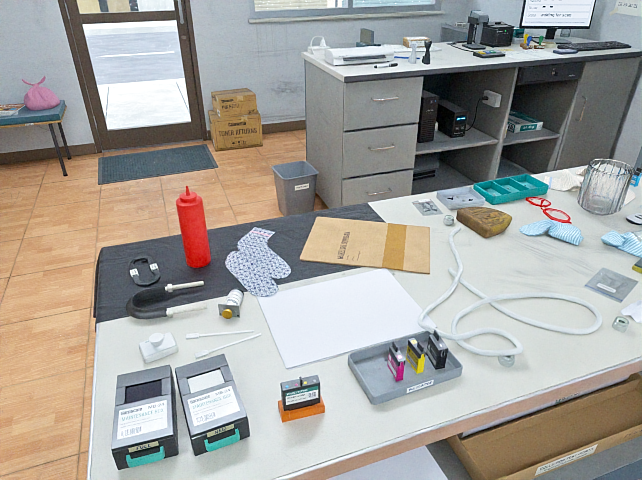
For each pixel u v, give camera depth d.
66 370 1.875
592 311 0.937
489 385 0.783
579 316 0.931
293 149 3.959
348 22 4.066
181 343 0.869
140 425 0.664
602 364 0.823
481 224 1.185
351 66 2.465
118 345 0.864
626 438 1.337
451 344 0.865
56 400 1.750
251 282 1.021
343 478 1.253
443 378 0.781
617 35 3.044
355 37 4.150
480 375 0.802
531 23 3.047
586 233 1.203
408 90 2.441
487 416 0.749
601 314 0.936
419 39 2.862
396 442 0.696
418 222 1.254
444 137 2.902
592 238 1.183
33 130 3.653
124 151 3.926
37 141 3.700
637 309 0.937
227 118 3.812
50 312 2.177
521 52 2.795
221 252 1.129
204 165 3.654
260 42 3.902
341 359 0.834
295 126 4.356
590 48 2.830
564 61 2.673
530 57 2.656
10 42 3.335
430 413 0.736
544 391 0.774
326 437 0.700
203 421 0.670
